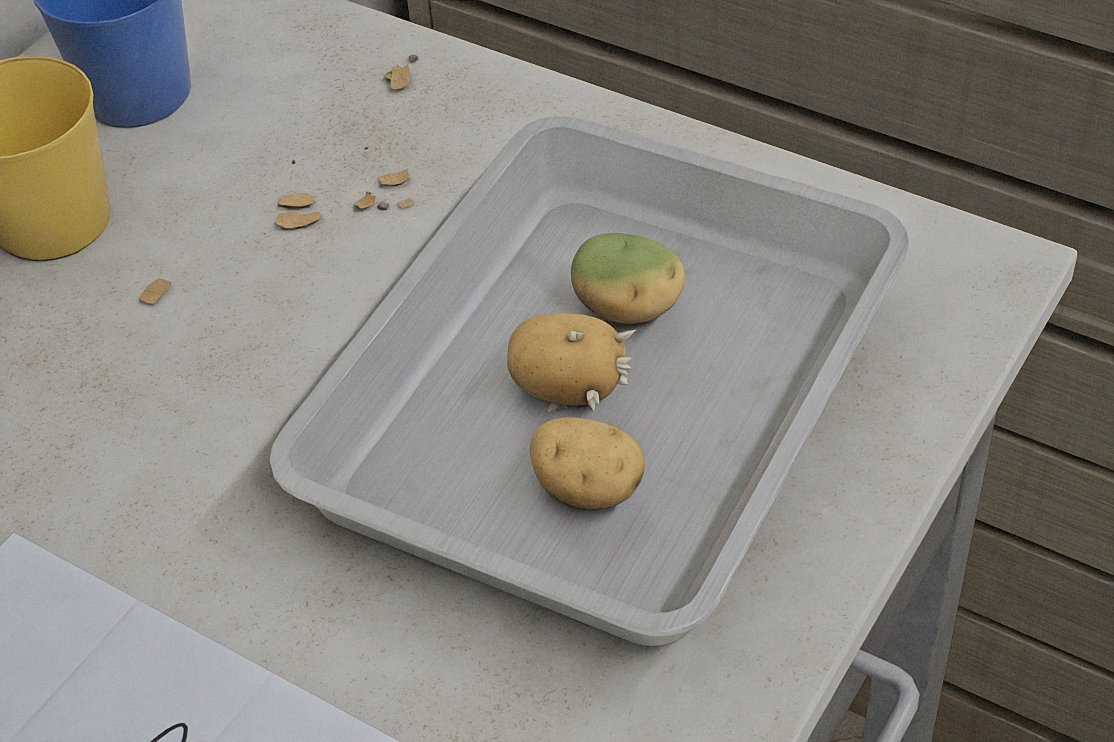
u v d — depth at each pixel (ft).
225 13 3.512
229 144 3.244
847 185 3.087
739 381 2.783
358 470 2.701
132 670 2.491
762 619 2.496
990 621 4.977
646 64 4.244
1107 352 4.073
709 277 2.939
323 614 2.539
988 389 2.759
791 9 3.858
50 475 2.738
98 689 2.473
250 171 3.191
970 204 3.959
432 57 3.385
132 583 2.593
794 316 2.870
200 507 2.681
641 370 2.809
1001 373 2.780
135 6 3.337
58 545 2.646
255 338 2.912
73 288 3.012
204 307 2.966
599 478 2.543
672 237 3.007
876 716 3.917
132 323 2.949
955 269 2.937
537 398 2.780
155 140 3.262
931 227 3.006
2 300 3.002
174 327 2.938
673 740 2.374
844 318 2.857
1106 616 4.661
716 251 2.979
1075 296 3.975
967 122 3.808
